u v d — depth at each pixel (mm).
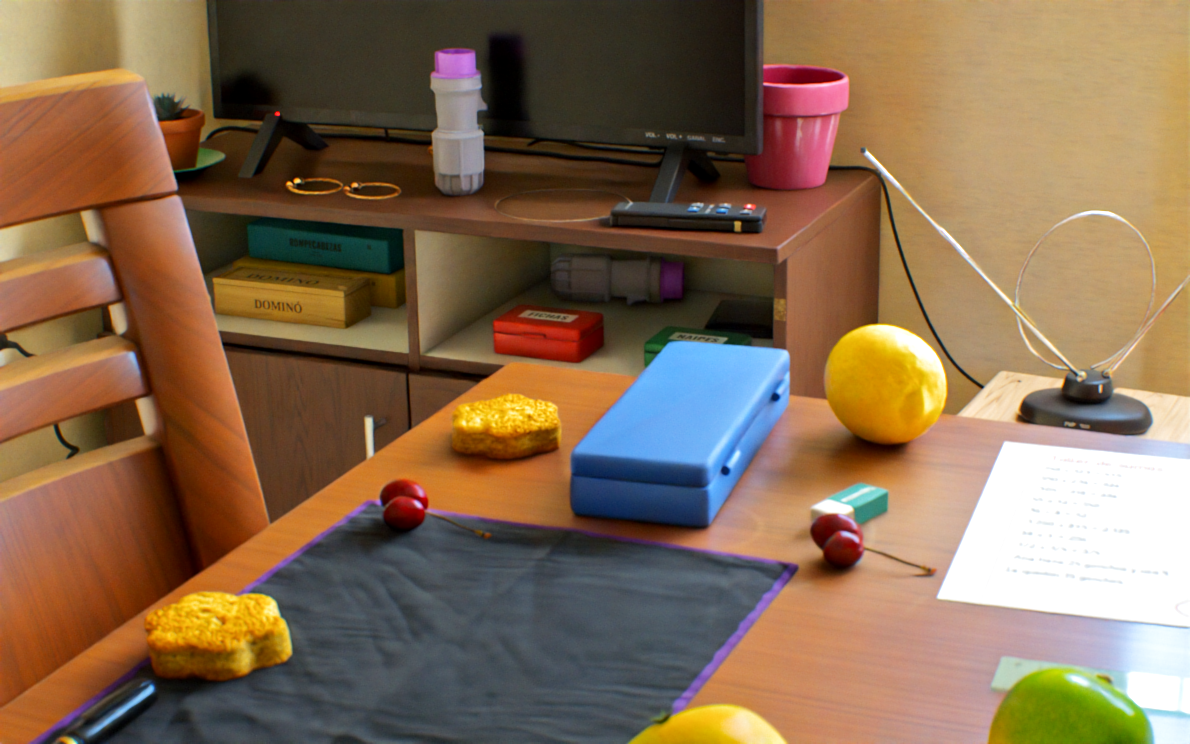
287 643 876
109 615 1050
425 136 2624
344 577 963
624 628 906
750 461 1099
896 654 877
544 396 1217
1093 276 2368
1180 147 2279
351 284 2401
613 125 2284
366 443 2301
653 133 2267
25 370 1015
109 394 1044
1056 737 704
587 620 914
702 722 680
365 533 1015
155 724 820
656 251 2108
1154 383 2376
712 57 2211
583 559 981
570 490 1070
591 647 888
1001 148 2368
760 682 855
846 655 877
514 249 2505
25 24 2373
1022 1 2303
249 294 2442
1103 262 2358
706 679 856
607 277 2457
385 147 2562
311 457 2383
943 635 894
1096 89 2299
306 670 869
